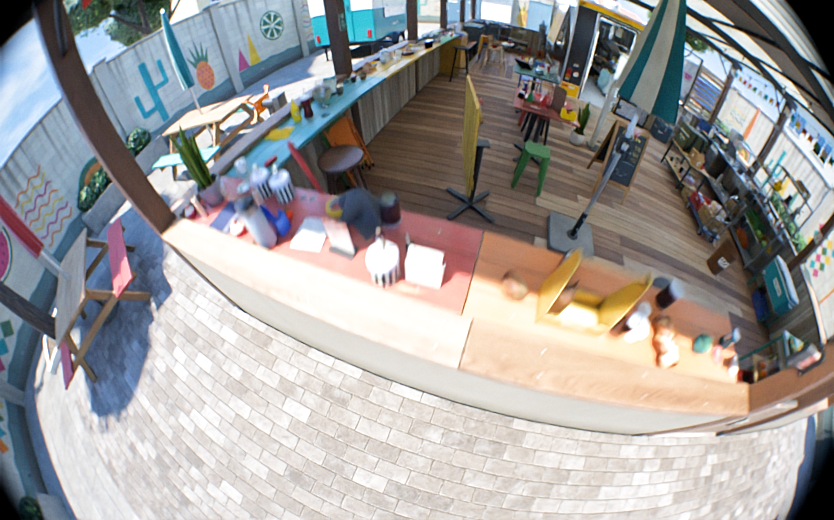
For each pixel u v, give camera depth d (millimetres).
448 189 2479
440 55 4393
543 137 3172
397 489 1194
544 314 727
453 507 1112
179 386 1477
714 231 1991
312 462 1277
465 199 2372
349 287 821
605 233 2190
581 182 2623
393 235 995
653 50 669
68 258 1368
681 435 1047
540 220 2284
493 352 691
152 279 2062
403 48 2934
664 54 613
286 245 989
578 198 2464
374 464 1286
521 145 3017
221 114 2546
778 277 1000
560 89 1942
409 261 792
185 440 1240
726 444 782
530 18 9358
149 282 2038
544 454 1243
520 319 792
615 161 1378
